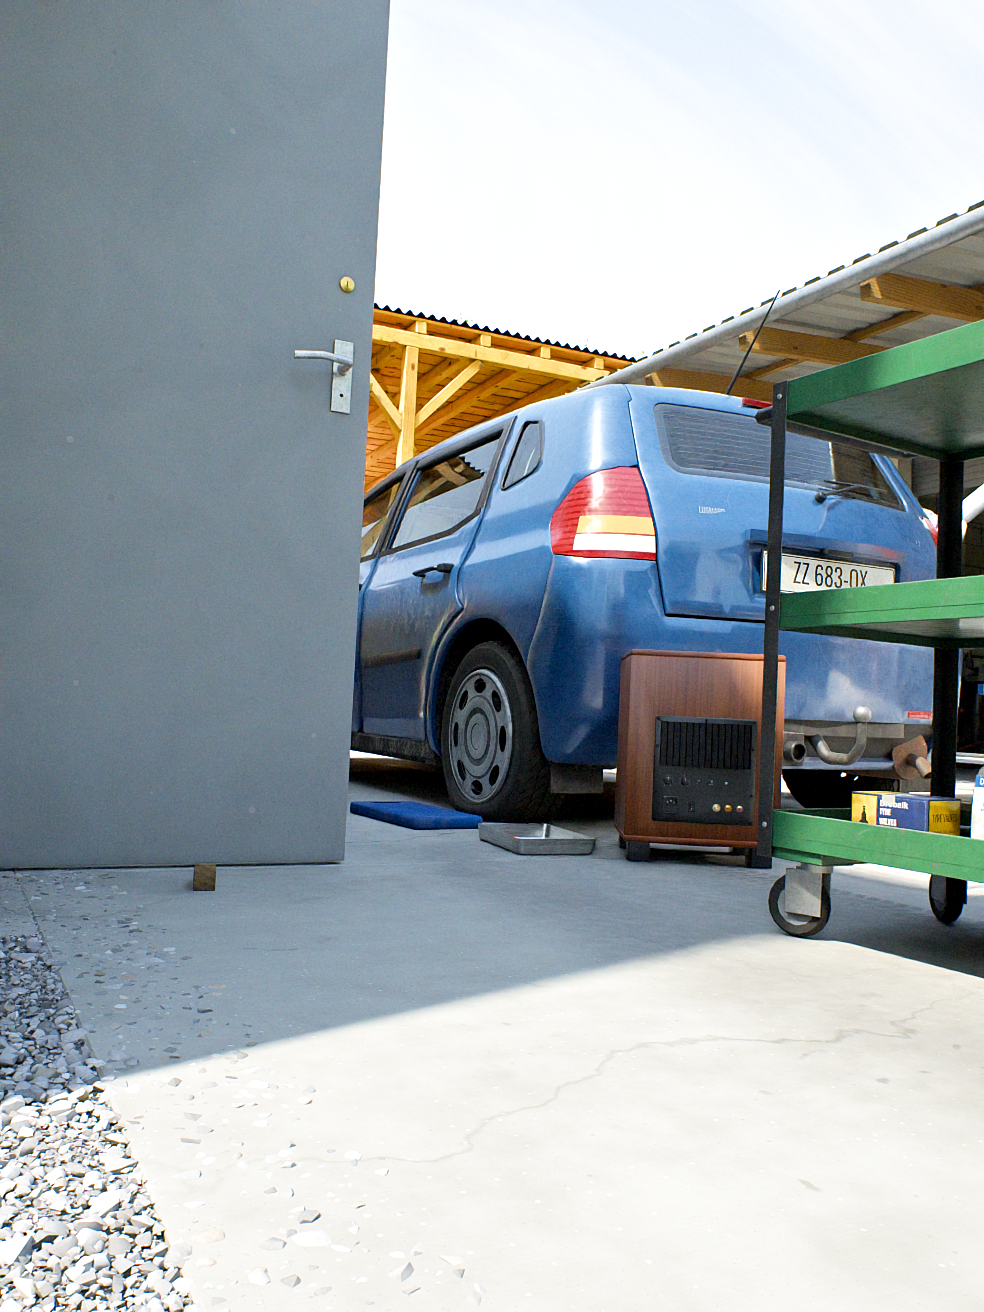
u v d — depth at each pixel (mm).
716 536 2937
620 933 1611
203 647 2058
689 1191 740
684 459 4280
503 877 2101
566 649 2874
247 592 2098
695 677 2413
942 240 5366
